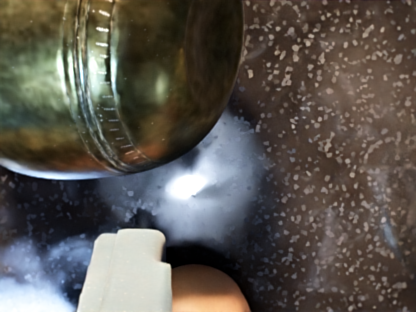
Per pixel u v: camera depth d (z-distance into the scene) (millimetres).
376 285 429
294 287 428
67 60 286
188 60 302
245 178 422
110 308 115
